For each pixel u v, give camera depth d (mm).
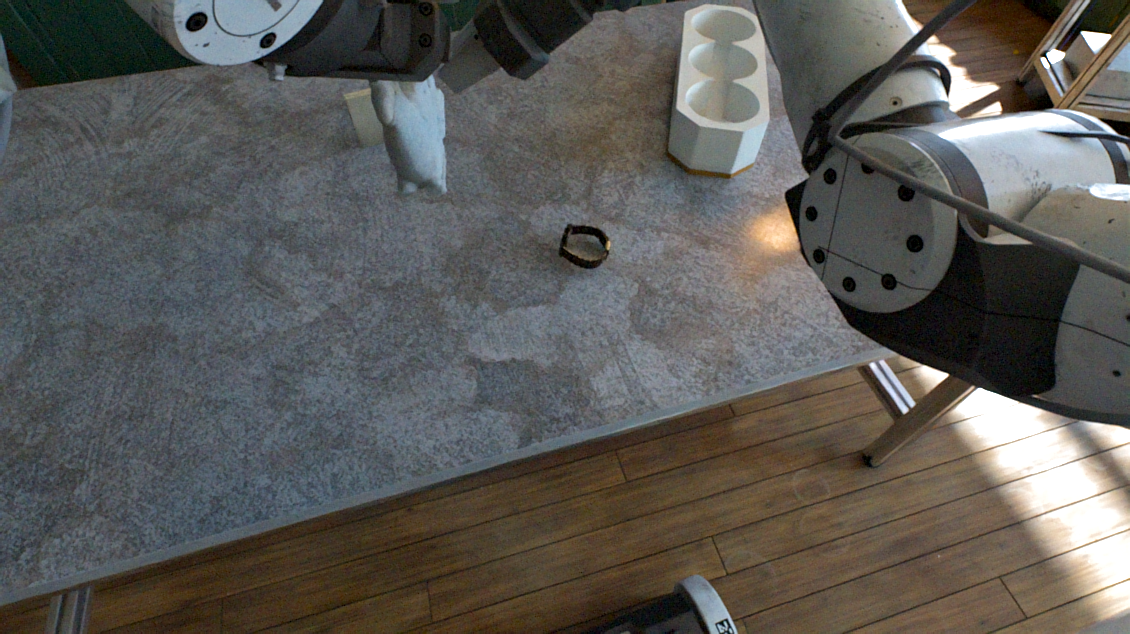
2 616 1155
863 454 1397
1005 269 208
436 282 756
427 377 671
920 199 220
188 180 862
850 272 257
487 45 384
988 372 220
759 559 1250
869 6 282
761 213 846
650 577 1224
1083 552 1273
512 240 803
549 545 1258
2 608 572
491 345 699
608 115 980
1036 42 2581
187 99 982
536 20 389
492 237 806
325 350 690
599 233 795
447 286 752
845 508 1320
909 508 1323
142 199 836
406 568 1224
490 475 1348
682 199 860
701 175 893
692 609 1045
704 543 1268
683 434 1420
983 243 210
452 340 702
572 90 1022
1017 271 206
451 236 805
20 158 883
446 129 948
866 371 1313
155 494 584
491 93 1011
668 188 874
